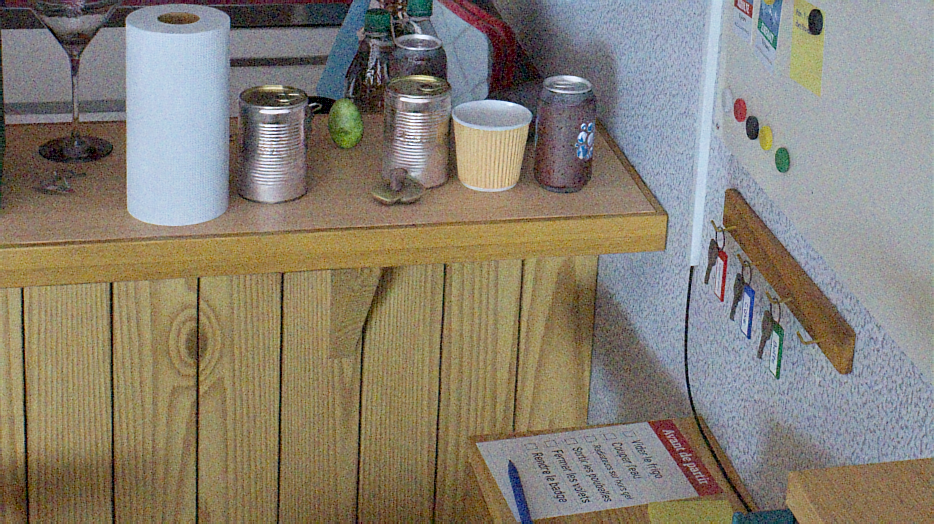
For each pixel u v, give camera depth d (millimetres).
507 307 2375
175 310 2245
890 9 1507
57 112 3435
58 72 3369
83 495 2279
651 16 2165
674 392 2101
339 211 2046
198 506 2331
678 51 2069
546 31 2649
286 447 2340
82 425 2253
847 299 1624
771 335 1803
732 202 1869
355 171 2157
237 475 2332
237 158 2167
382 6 2587
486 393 2401
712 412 1975
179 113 1943
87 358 2230
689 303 2027
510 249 2063
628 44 2256
